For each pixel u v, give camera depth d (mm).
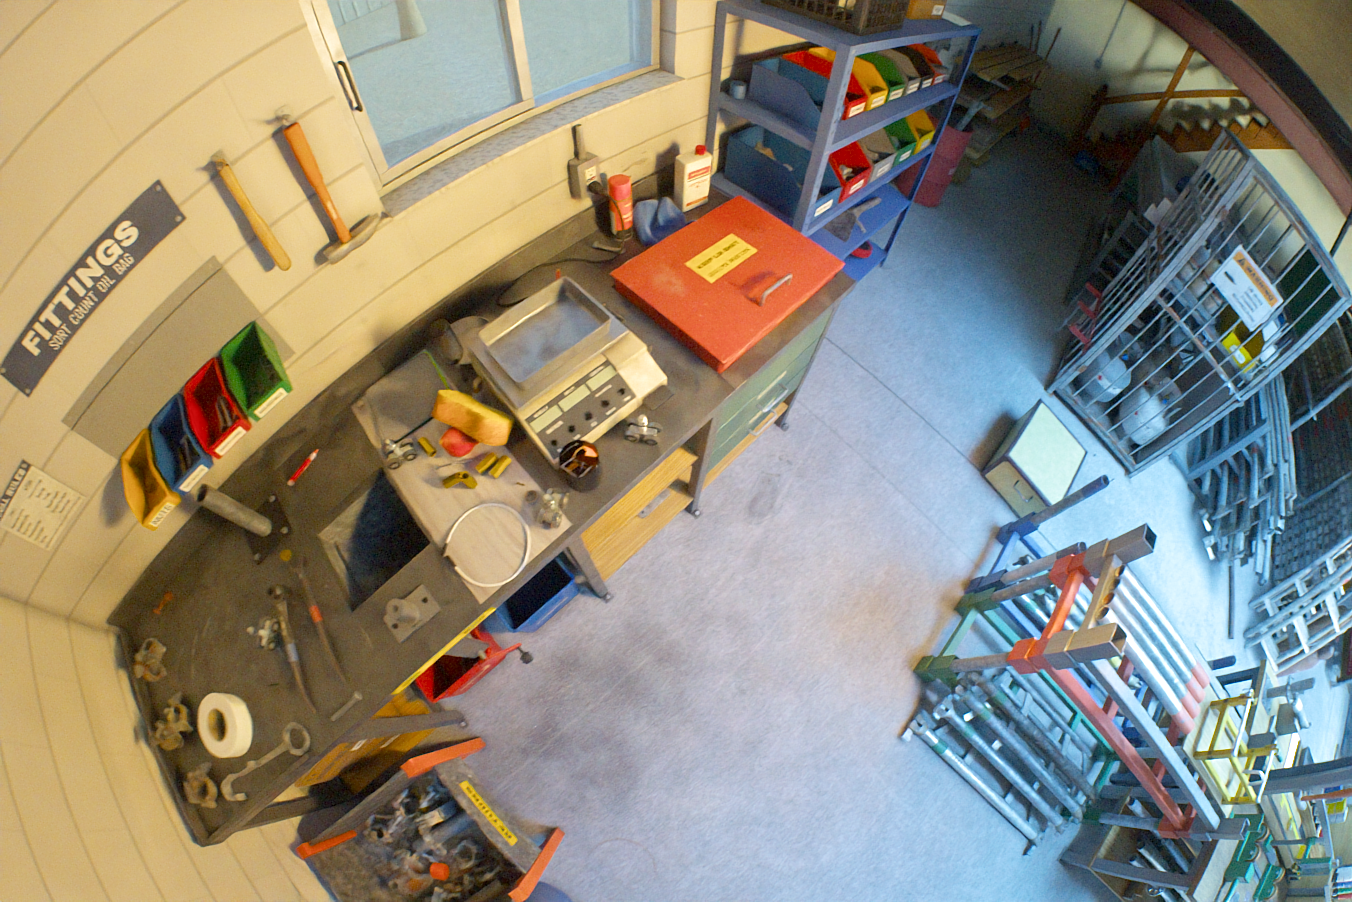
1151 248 1598
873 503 1977
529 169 1090
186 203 528
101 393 547
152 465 646
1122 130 3292
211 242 615
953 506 1965
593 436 1068
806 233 1489
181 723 703
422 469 1066
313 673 850
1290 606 1113
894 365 2297
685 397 1150
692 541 1914
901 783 1465
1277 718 629
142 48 281
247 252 692
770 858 1367
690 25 1040
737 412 1417
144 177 429
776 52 1331
